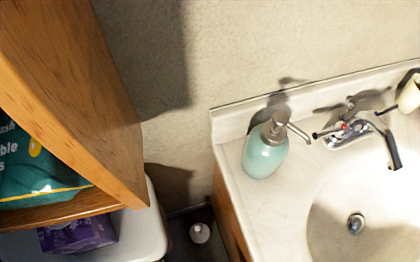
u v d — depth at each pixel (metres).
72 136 0.105
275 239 0.436
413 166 0.535
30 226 0.225
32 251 0.431
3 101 0.069
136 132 0.322
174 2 0.240
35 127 0.088
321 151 0.517
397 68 0.520
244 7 0.274
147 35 0.267
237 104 0.456
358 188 0.613
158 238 0.470
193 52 0.315
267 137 0.374
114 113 0.212
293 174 0.494
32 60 0.075
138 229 0.475
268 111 0.482
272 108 0.476
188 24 0.273
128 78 0.317
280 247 0.429
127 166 0.207
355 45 0.410
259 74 0.405
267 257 0.421
